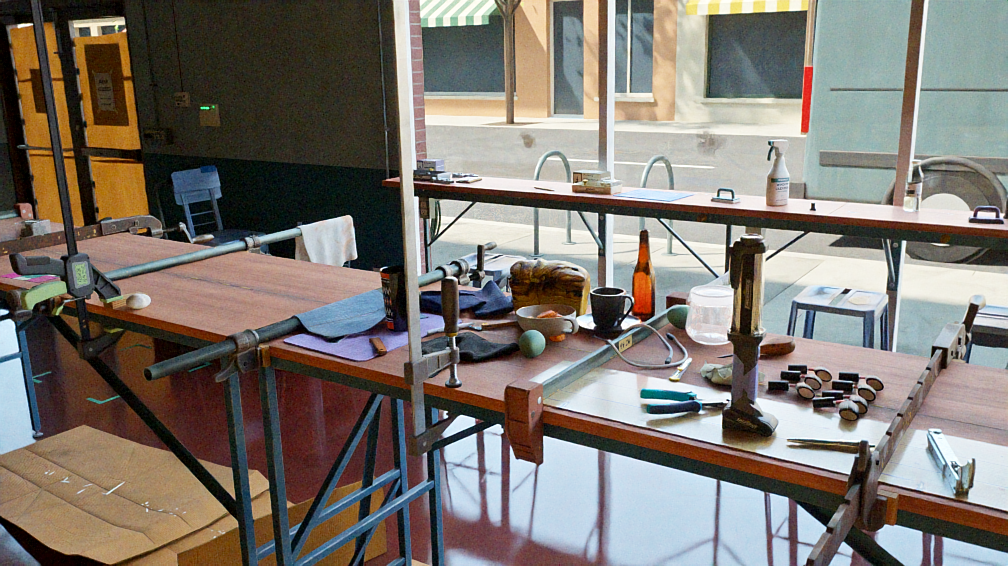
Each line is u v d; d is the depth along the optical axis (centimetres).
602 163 448.1
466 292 244.1
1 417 451.3
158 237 368.1
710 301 202.2
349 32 520.9
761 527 331.5
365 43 516.0
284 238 332.0
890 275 377.1
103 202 717.9
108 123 690.2
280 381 492.1
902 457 146.8
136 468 390.4
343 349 206.9
